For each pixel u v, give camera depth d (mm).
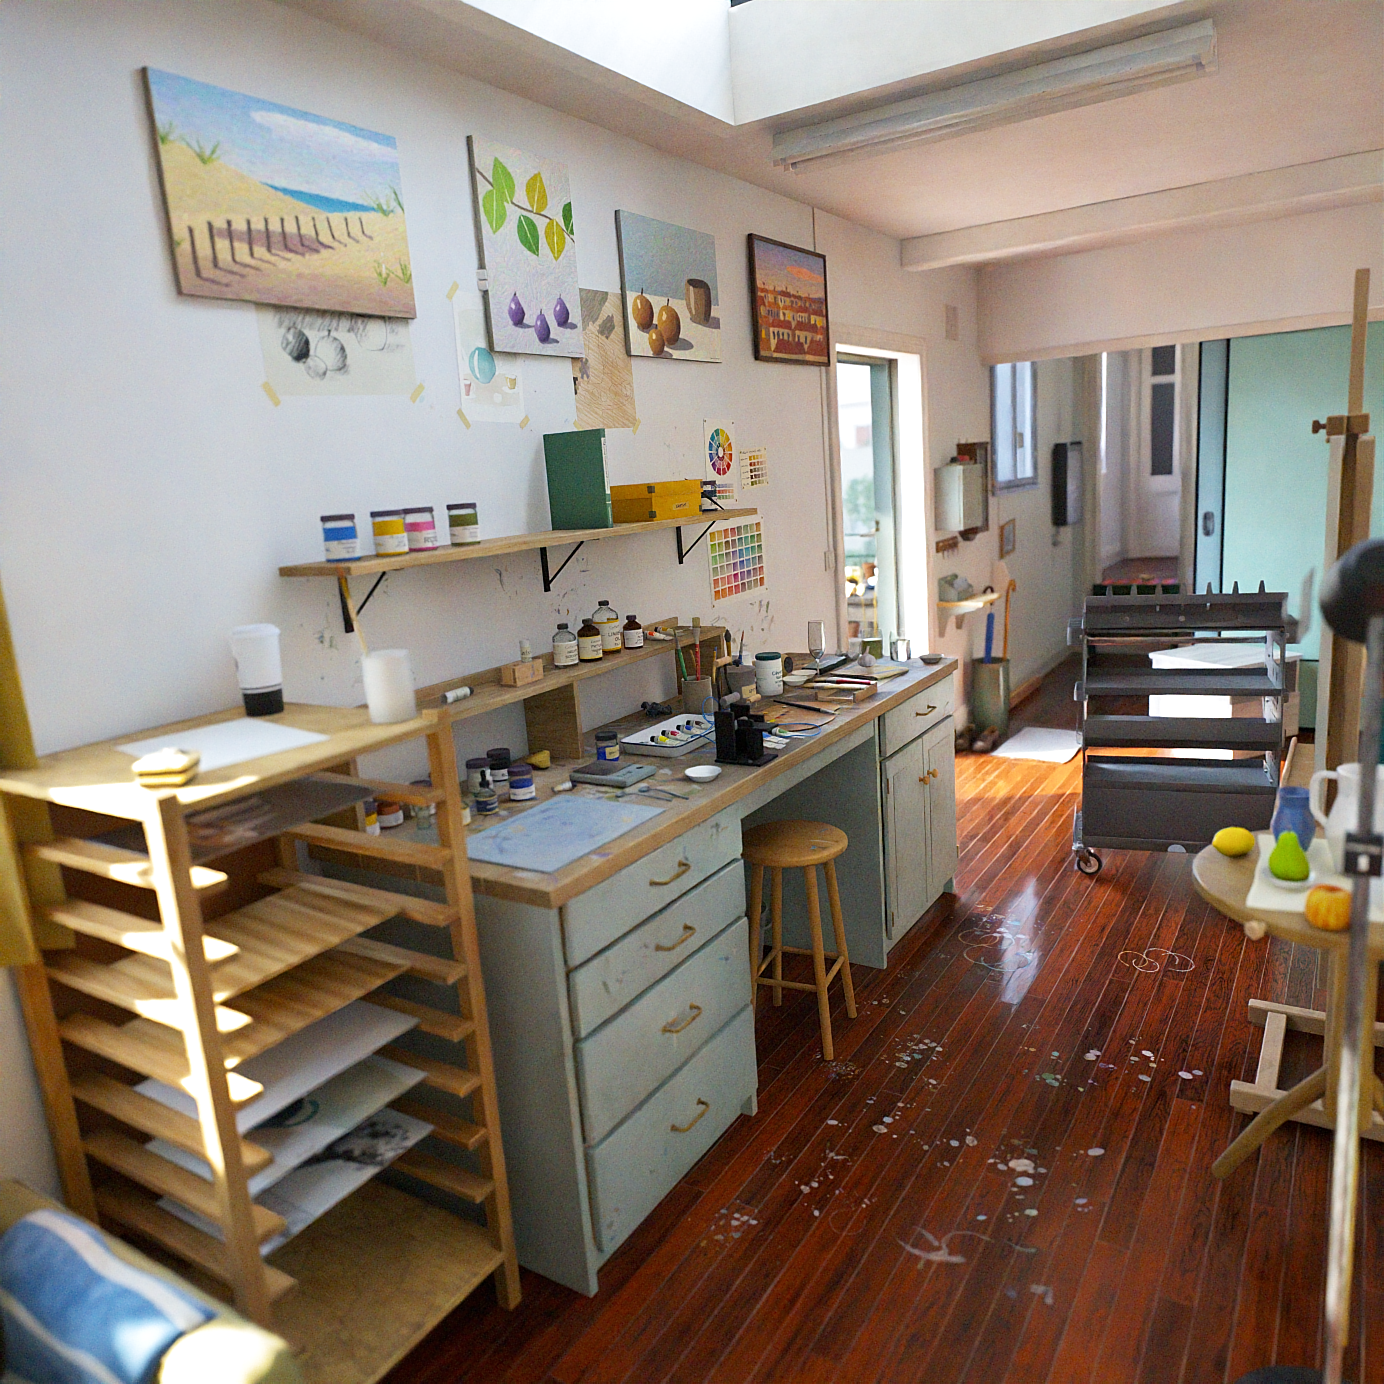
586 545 3115
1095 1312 2008
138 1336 1339
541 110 2858
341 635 2384
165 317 2002
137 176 1944
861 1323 2023
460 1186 2046
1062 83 2762
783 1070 2886
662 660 3484
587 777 2573
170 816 1455
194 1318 1358
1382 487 5250
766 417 3999
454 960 1981
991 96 2882
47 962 1835
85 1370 1372
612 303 3162
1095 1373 1876
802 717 3069
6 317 1771
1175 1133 2505
